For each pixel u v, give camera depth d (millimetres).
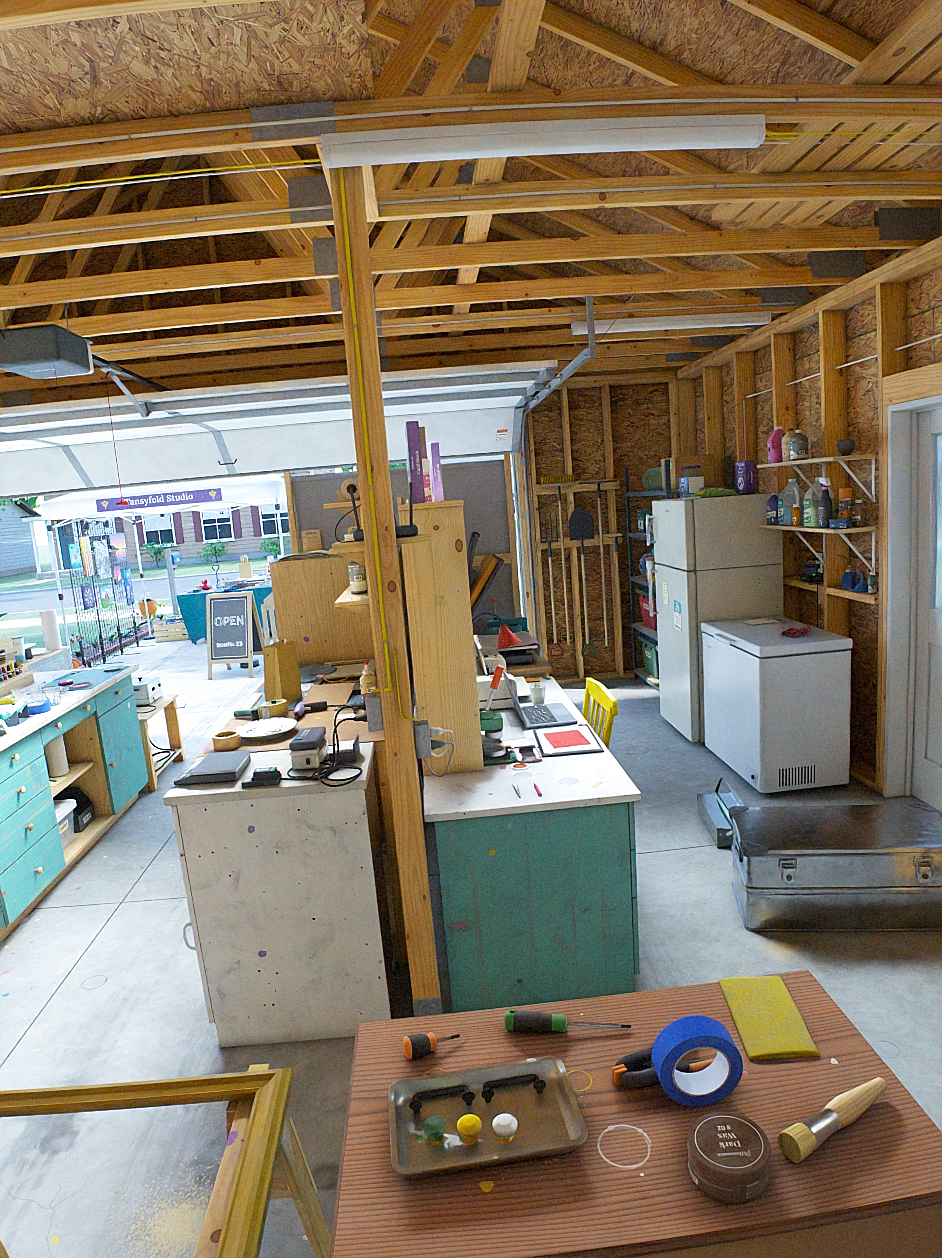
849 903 2786
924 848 2689
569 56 3303
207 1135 2088
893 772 3920
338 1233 874
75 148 1901
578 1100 1057
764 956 2713
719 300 4403
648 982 2634
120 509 8840
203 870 2354
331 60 1732
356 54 1717
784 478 4882
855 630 4367
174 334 6404
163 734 6336
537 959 2523
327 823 2350
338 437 6182
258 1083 1296
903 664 3823
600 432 6741
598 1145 975
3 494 6333
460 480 4820
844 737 4027
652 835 3775
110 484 6379
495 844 2445
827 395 4204
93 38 1541
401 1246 852
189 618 10841
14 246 2484
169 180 5805
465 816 2408
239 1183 1089
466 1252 838
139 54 1622
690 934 2899
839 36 2511
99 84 1719
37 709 3595
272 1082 1290
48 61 1600
